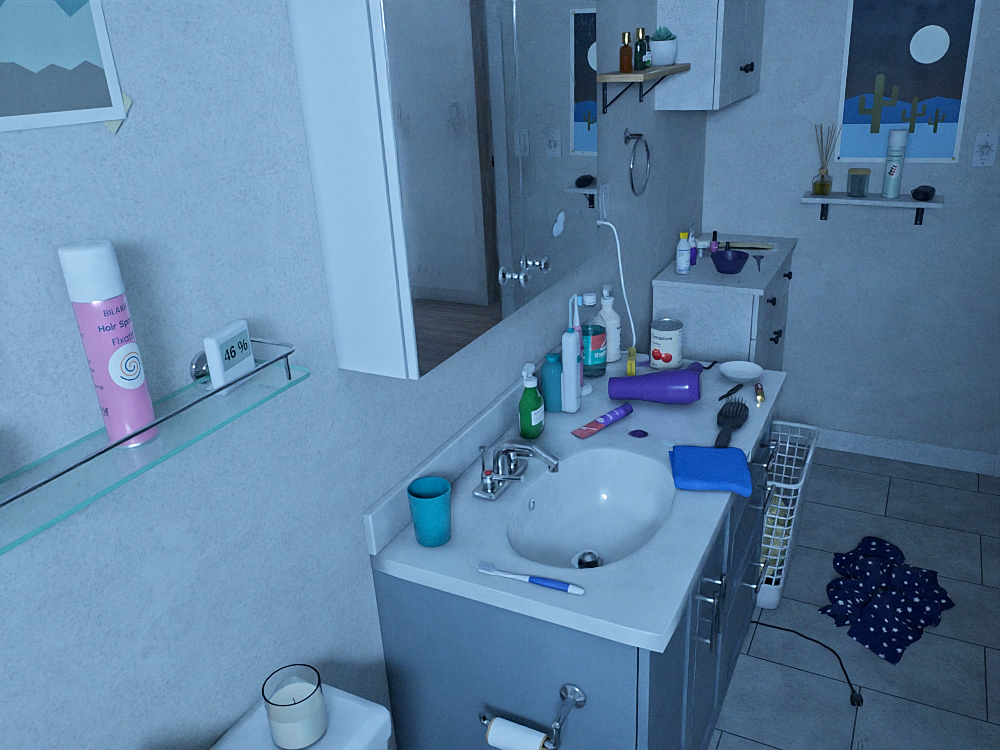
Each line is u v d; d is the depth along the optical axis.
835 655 2.321
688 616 1.508
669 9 2.432
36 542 0.879
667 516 1.517
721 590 1.550
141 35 0.908
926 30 2.719
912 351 3.123
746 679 2.255
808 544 2.808
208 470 1.087
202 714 1.141
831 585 2.564
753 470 1.984
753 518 2.132
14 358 0.829
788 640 2.386
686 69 2.355
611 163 2.284
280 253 1.153
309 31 1.095
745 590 2.187
